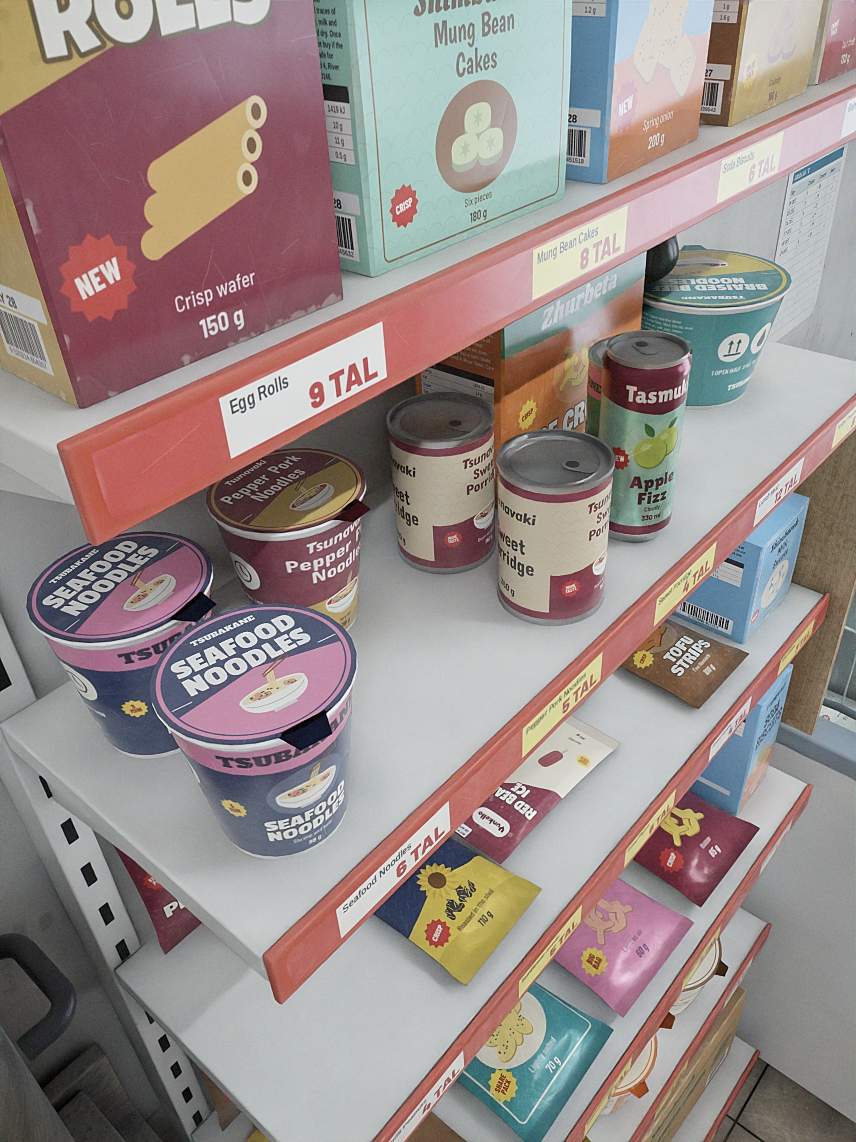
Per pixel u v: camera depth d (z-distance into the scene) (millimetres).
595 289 724
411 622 635
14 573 566
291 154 356
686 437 818
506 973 727
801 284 1503
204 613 487
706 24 556
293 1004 716
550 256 469
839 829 1287
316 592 586
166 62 306
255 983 731
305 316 392
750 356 828
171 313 344
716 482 757
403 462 634
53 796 632
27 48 273
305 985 728
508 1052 932
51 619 489
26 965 545
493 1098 910
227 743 413
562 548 587
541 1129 893
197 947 758
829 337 1714
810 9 652
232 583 681
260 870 482
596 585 621
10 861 700
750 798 1221
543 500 568
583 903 779
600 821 838
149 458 328
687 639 987
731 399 858
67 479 312
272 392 361
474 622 632
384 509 749
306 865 483
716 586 997
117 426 314
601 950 1018
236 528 551
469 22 409
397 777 527
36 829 655
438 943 730
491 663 599
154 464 331
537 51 449
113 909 722
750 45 602
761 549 938
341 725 450
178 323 347
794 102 673
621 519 679
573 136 524
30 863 716
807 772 1275
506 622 630
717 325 789
